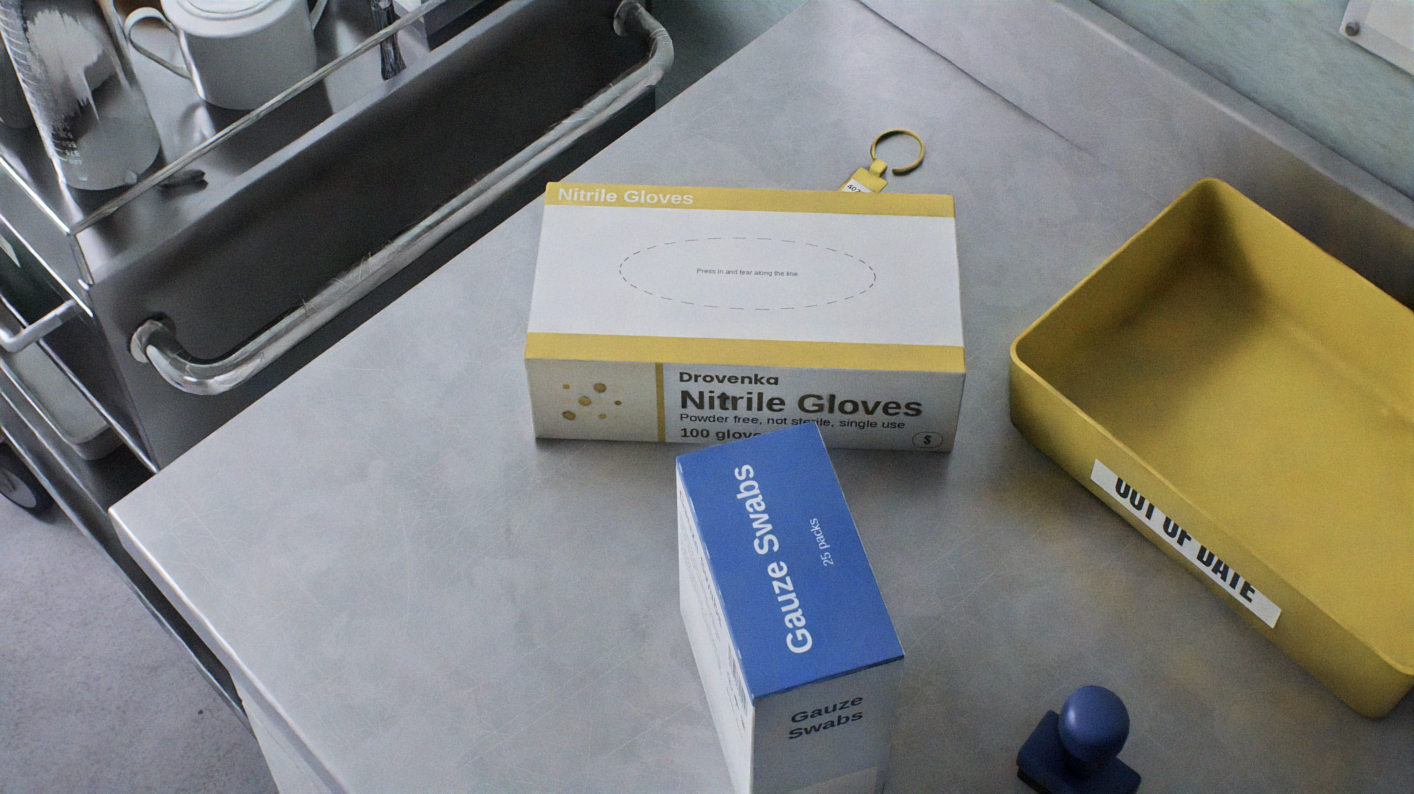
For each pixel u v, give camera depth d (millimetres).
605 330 898
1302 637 831
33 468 1672
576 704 838
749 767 747
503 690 843
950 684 846
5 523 1989
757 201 956
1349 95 923
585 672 849
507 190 1162
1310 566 885
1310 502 909
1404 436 936
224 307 1106
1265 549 891
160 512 906
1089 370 963
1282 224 955
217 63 1121
